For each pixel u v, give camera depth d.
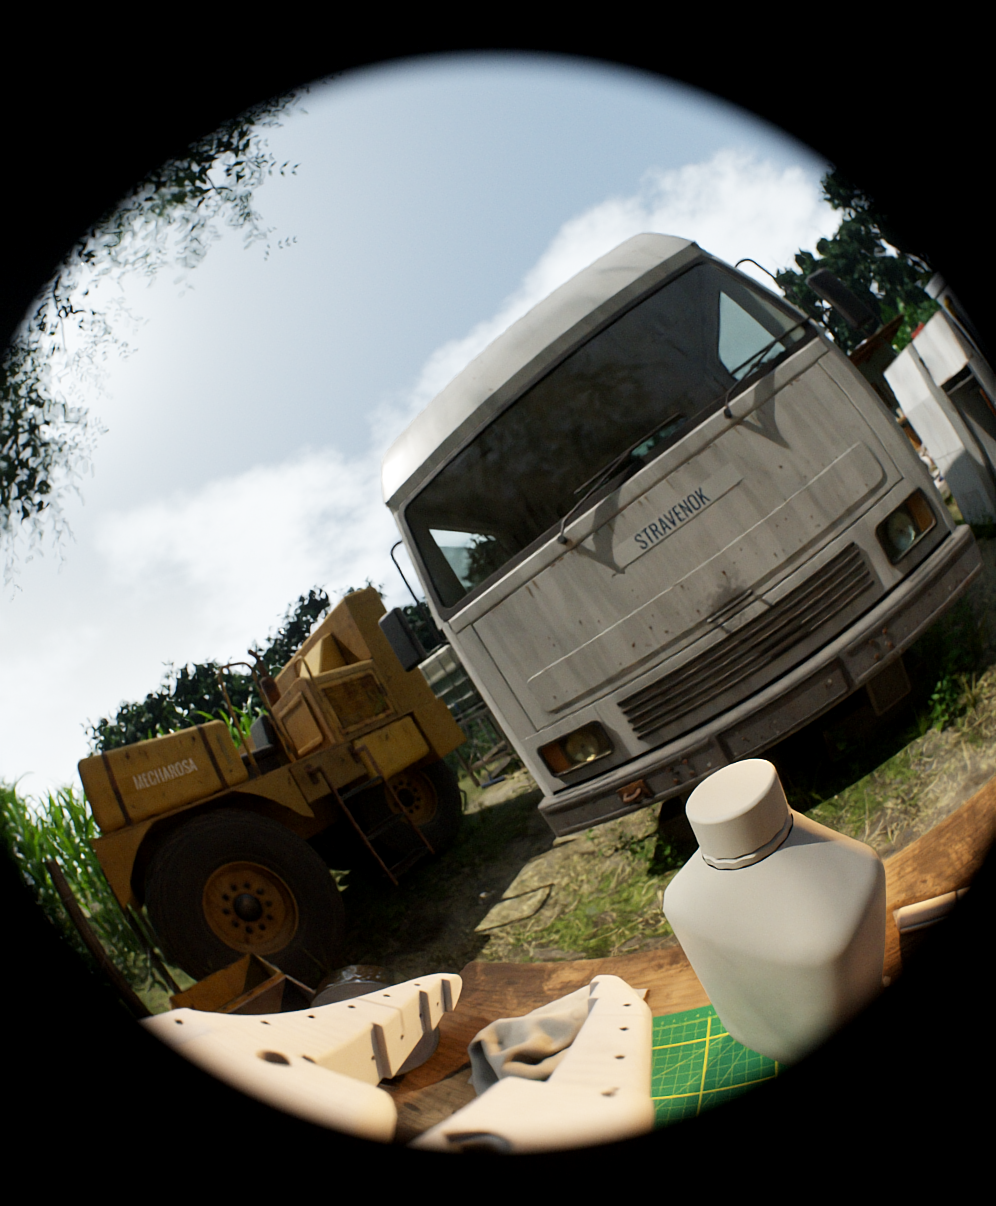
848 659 0.938
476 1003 0.270
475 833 3.444
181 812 1.518
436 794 3.648
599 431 2.569
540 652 1.556
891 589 0.895
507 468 2.396
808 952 0.058
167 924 0.971
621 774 1.378
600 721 1.461
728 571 1.188
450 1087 0.140
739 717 1.150
